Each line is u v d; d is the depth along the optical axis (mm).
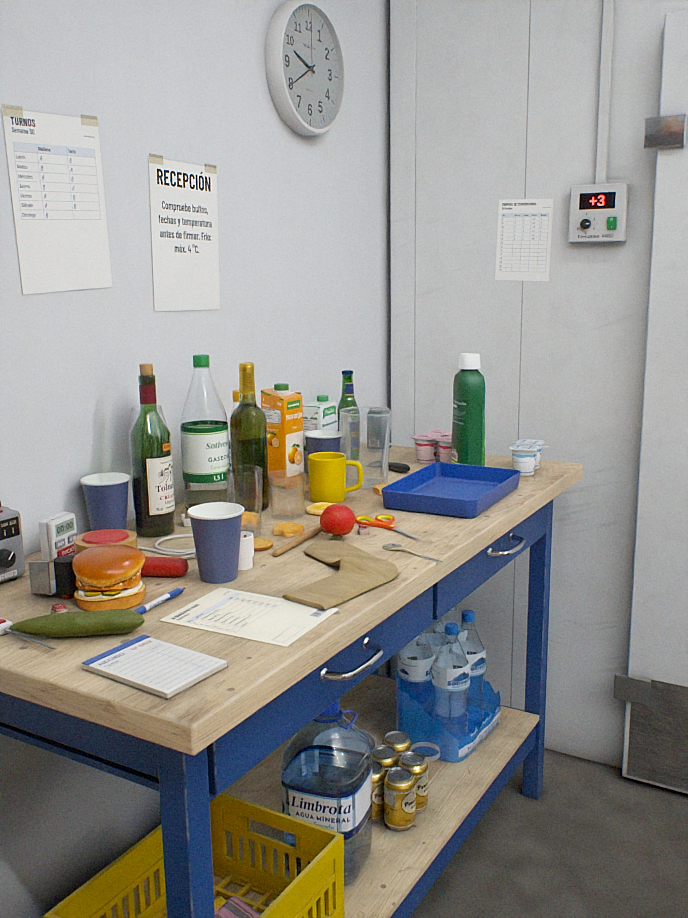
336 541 1610
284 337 2213
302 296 2265
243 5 1958
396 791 1838
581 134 2271
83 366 1661
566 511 2475
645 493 2285
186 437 1763
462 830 1947
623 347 2316
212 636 1224
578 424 2413
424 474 2047
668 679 2345
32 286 1542
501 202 2406
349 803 1659
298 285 2245
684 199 2112
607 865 2128
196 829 1107
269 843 1664
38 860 1681
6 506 1542
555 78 2278
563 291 2367
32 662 1150
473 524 1736
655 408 2234
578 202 2271
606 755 2549
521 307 2432
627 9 2164
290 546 1588
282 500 1931
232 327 2032
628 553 2410
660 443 2244
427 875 1798
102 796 1813
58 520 1540
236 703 1054
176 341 1875
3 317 1500
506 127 2363
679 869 2111
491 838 2233
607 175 2258
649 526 2296
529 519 2102
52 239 1570
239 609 1316
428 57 2434
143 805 1924
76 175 1602
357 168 2436
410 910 1740
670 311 2174
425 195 2511
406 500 1824
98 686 1082
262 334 2133
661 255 2161
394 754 1941
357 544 1620
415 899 1757
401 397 2667
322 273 2335
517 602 2601
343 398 2291
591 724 2555
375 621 1344
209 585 1421
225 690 1068
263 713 1208
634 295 2279
